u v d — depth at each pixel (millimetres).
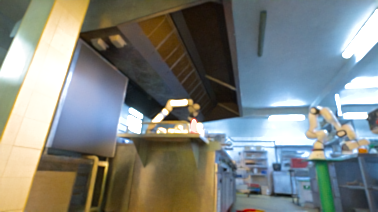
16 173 1270
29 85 1367
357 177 2582
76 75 1798
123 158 2256
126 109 7043
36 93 1412
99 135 2057
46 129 1474
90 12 2075
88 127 1915
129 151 2265
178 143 1959
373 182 2366
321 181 2340
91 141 1946
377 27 3288
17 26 2399
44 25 1498
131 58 2429
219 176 1929
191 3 1721
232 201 3304
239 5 3055
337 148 2826
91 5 2116
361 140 2137
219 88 4423
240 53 4252
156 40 2373
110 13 1975
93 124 1981
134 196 1896
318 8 3018
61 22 1629
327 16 3154
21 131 1308
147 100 5315
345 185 2587
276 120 8546
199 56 3258
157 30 2290
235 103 5133
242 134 8740
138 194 1892
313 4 2955
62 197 1696
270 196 6945
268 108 7432
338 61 4307
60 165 1690
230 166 3419
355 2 2878
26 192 1324
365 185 1991
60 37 1615
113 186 2171
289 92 5981
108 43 2163
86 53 1923
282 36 3663
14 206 1252
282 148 8059
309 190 4500
